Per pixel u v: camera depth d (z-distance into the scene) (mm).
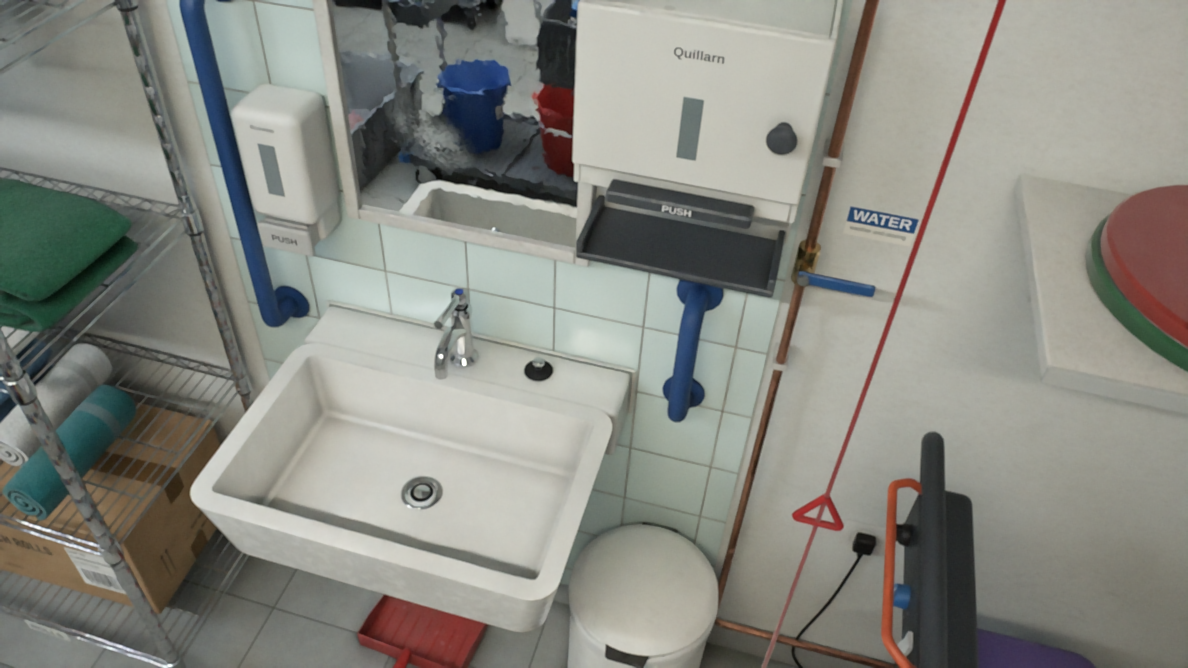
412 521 1415
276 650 1958
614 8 967
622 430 1626
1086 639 1664
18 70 1466
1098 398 1304
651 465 1667
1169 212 978
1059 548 1527
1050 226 1031
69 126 1518
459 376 1490
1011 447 1410
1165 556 1471
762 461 1587
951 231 1195
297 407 1496
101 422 1596
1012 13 998
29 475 1488
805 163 1023
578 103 1053
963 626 1022
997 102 1067
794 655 1944
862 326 1337
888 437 1468
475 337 1565
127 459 1806
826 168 1127
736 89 988
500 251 1428
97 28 1364
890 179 1171
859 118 1129
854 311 1324
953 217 1181
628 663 1525
